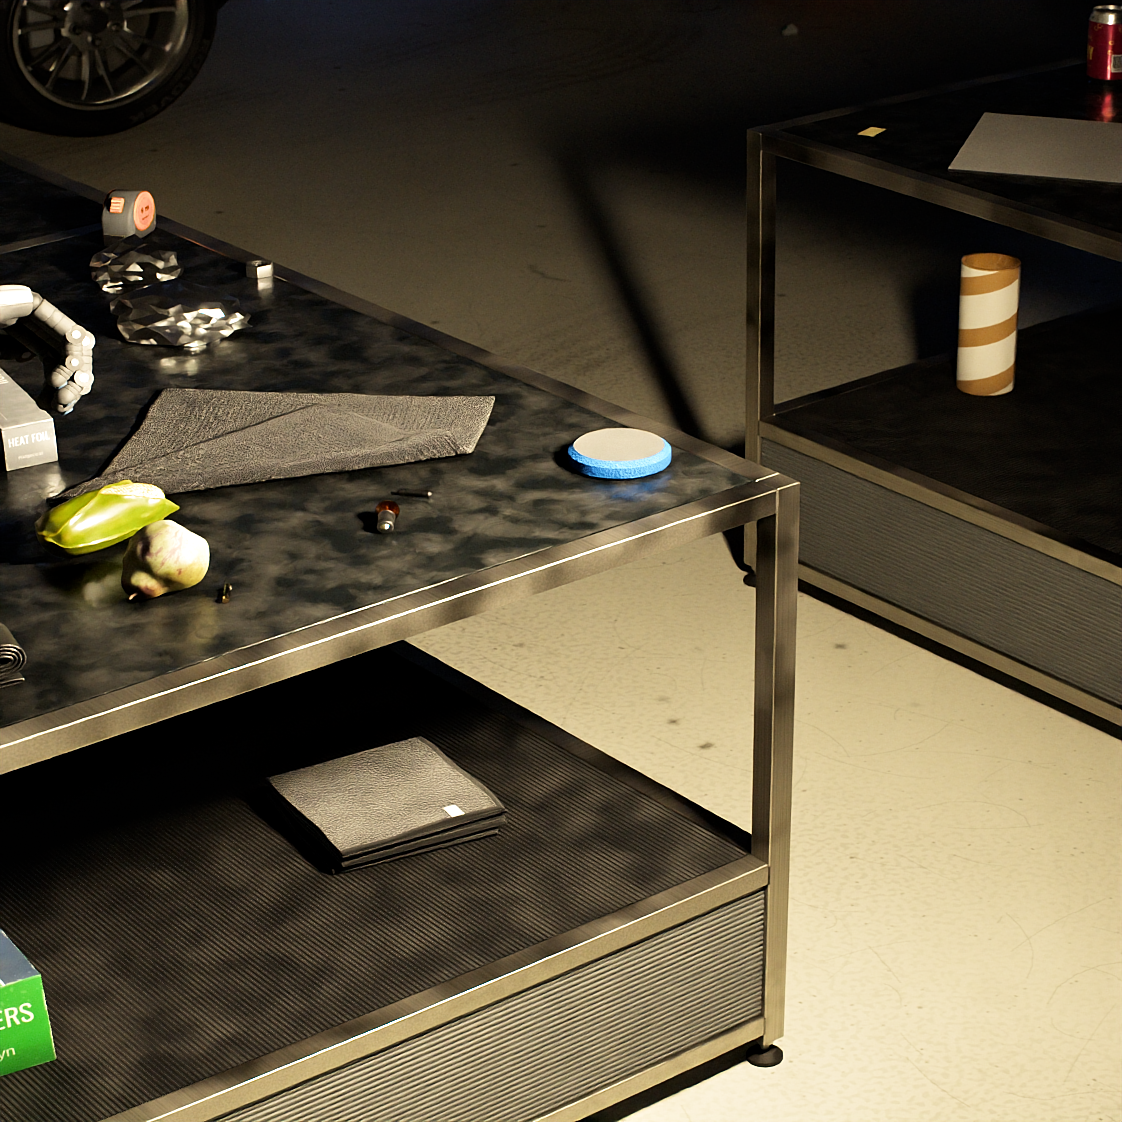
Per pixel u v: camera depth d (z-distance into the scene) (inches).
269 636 92.94
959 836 136.49
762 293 153.78
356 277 217.27
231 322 120.02
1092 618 141.89
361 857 112.44
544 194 236.82
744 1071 118.35
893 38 287.48
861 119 151.03
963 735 146.19
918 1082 117.20
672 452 107.16
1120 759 143.32
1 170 145.42
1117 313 173.60
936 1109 115.31
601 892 111.00
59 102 252.34
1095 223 133.34
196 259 130.31
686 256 220.58
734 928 113.52
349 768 117.86
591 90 268.82
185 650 92.06
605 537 99.91
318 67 279.75
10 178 143.94
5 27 244.91
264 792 119.03
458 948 107.30
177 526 95.46
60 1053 100.69
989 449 153.10
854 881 132.80
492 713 125.46
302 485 104.81
